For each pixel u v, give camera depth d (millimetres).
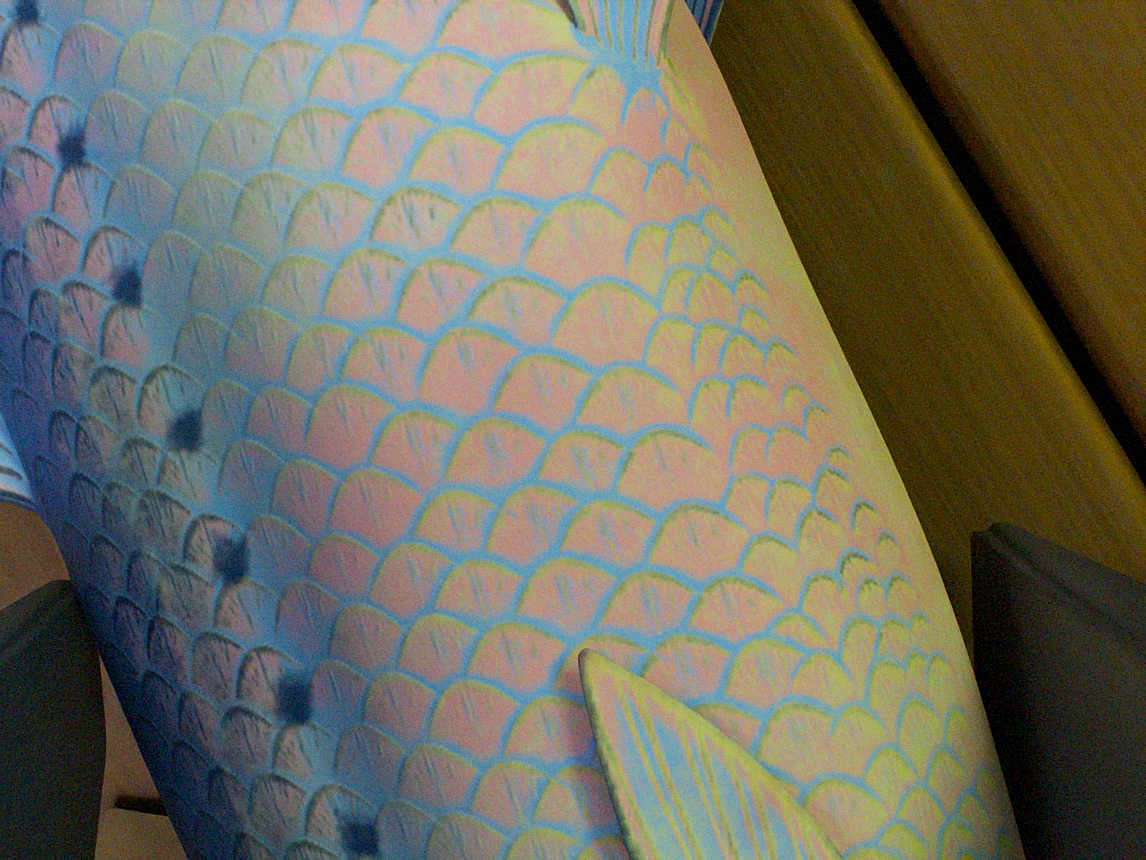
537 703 101
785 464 103
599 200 101
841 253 130
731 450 101
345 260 102
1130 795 98
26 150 112
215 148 105
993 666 122
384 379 102
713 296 103
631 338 101
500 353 101
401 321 102
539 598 101
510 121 101
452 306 101
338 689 106
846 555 104
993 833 108
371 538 103
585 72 102
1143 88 125
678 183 104
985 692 125
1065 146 126
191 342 108
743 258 105
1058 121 126
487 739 102
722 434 101
